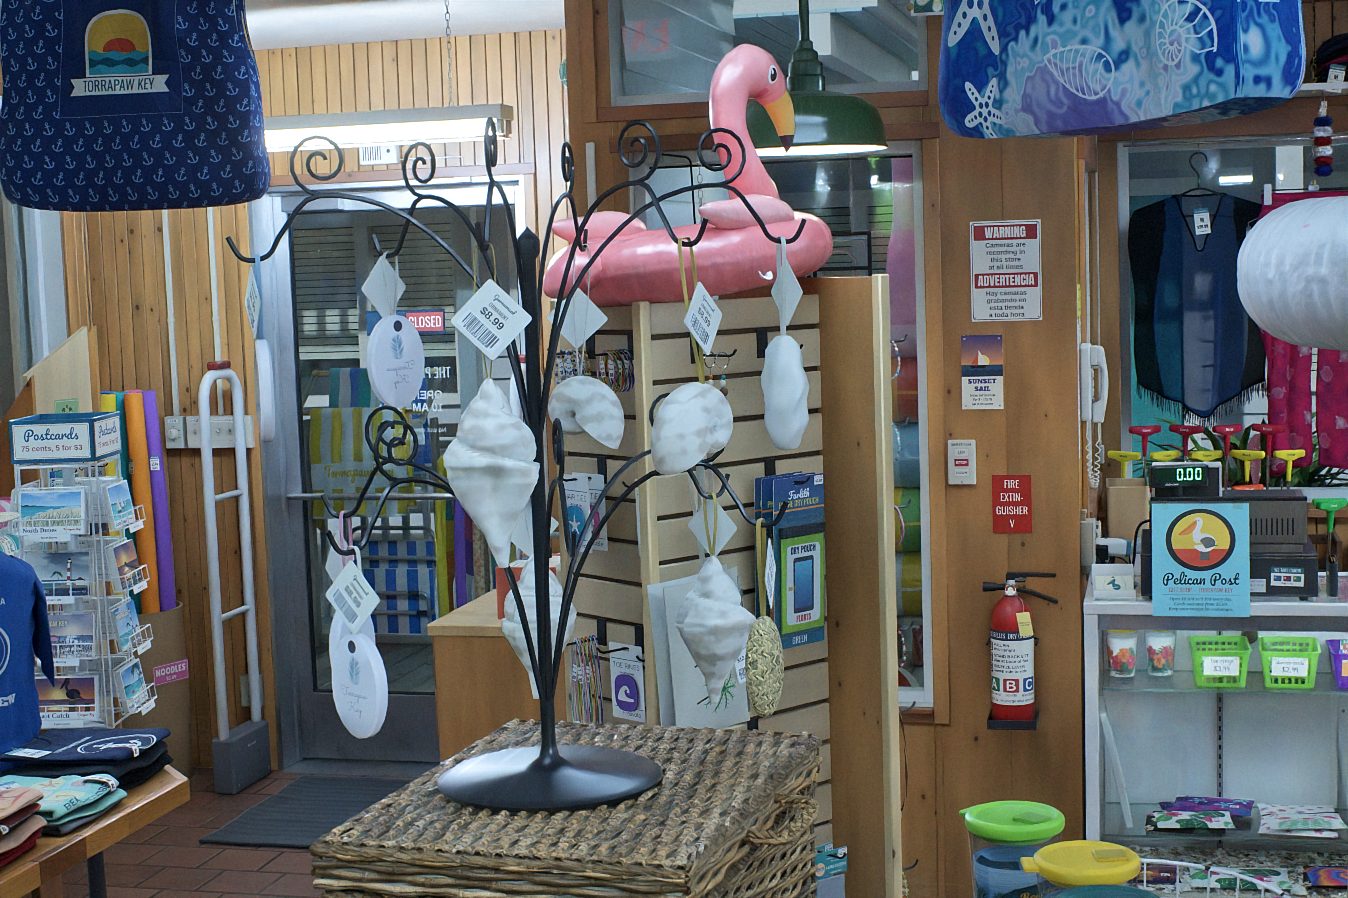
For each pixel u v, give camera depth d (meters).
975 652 5.066
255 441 6.989
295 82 6.817
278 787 6.879
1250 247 3.153
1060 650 5.010
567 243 6.639
